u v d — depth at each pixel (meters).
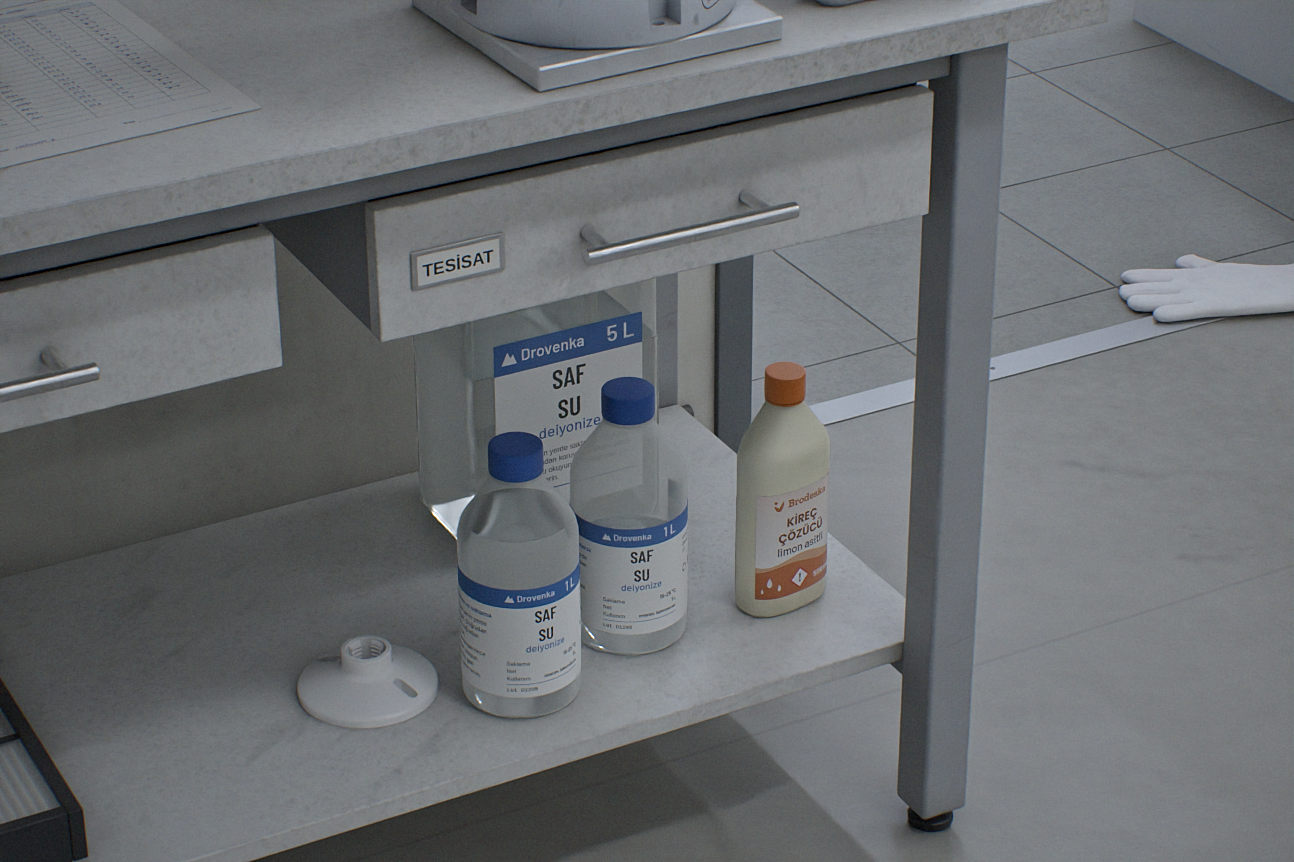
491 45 2.024
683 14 2.009
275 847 2.233
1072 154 3.792
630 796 2.560
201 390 2.703
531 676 2.340
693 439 2.770
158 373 1.961
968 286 2.271
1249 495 3.017
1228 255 3.523
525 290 2.075
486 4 2.016
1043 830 2.515
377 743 2.332
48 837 2.178
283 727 2.352
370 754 2.319
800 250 3.539
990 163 2.231
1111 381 3.239
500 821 2.529
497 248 2.047
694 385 2.975
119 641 2.465
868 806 2.546
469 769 2.301
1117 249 3.539
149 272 1.927
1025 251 3.535
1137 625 2.800
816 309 3.399
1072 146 3.814
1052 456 3.091
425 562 2.575
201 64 2.026
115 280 1.917
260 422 2.747
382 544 2.602
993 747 2.624
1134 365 3.272
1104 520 2.974
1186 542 2.935
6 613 2.504
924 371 2.324
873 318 3.378
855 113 2.150
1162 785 2.572
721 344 2.960
